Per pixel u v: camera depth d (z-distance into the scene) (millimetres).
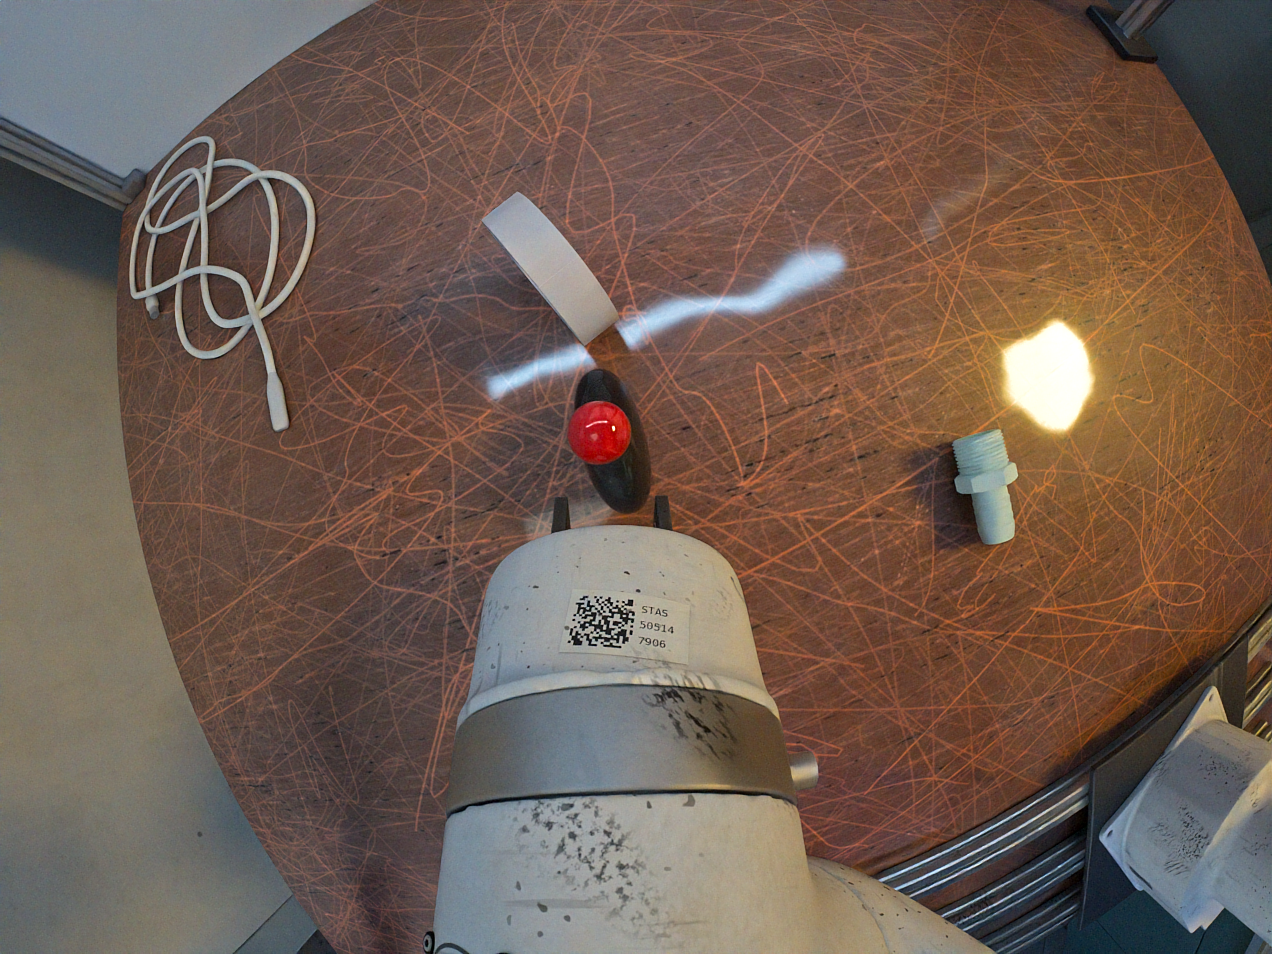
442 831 253
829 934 68
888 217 233
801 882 72
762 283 239
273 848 267
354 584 257
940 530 231
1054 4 216
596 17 248
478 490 251
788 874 70
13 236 243
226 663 268
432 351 254
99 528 356
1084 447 223
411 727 255
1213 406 210
